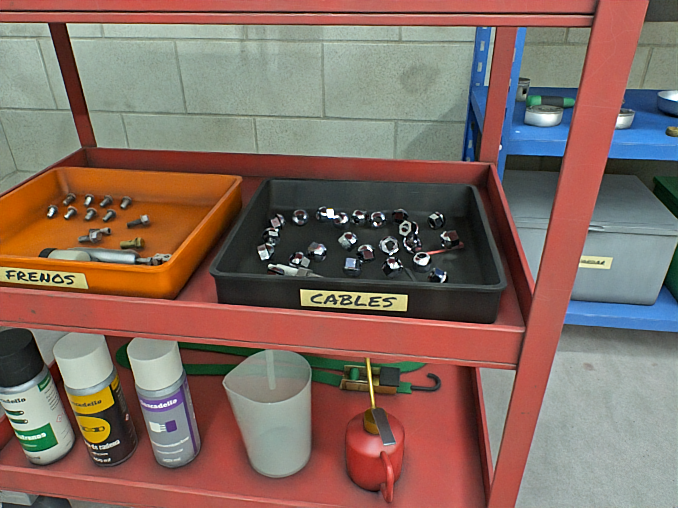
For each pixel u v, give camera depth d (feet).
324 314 1.597
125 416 2.382
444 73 4.335
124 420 2.376
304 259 1.998
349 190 2.460
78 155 2.952
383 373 2.827
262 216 2.404
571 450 3.110
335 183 2.449
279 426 2.624
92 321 1.737
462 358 1.600
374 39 4.276
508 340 1.542
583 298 3.740
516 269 1.925
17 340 2.194
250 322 1.644
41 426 2.322
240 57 4.498
